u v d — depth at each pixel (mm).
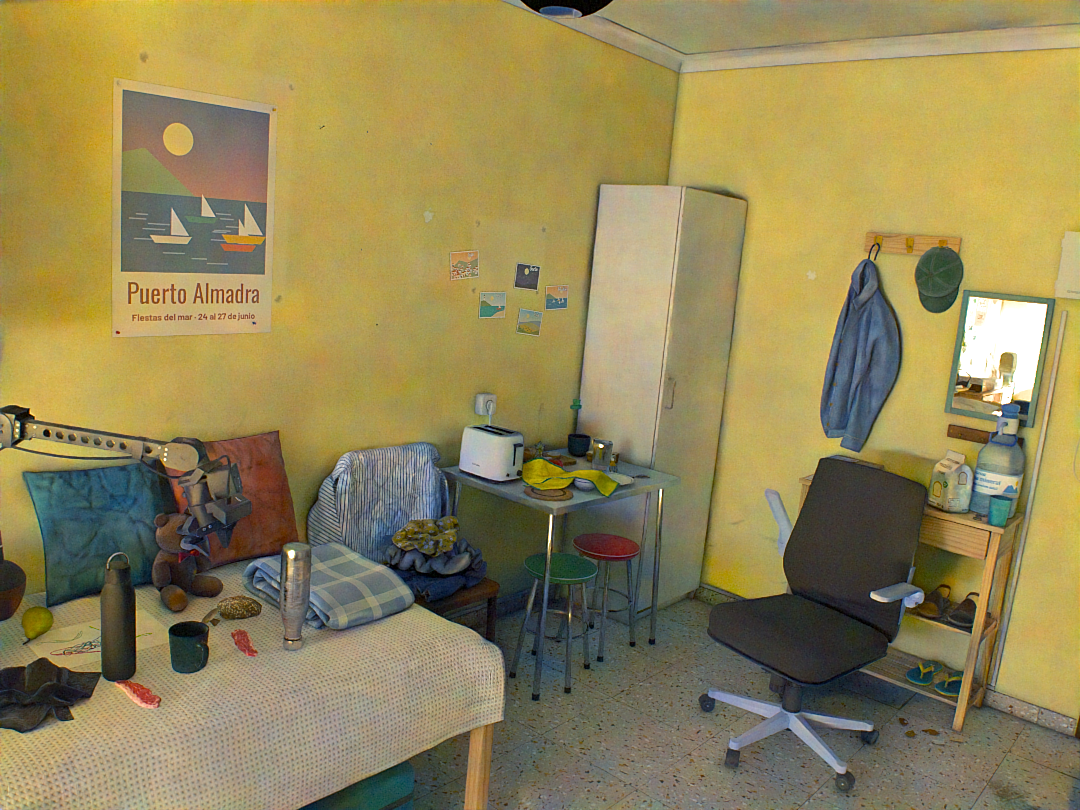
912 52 3367
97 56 2181
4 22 2005
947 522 3090
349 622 2170
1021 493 3209
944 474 3127
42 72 2091
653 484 3398
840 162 3606
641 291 3671
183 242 2447
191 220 2453
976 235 3263
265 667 1951
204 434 2604
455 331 3309
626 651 3564
